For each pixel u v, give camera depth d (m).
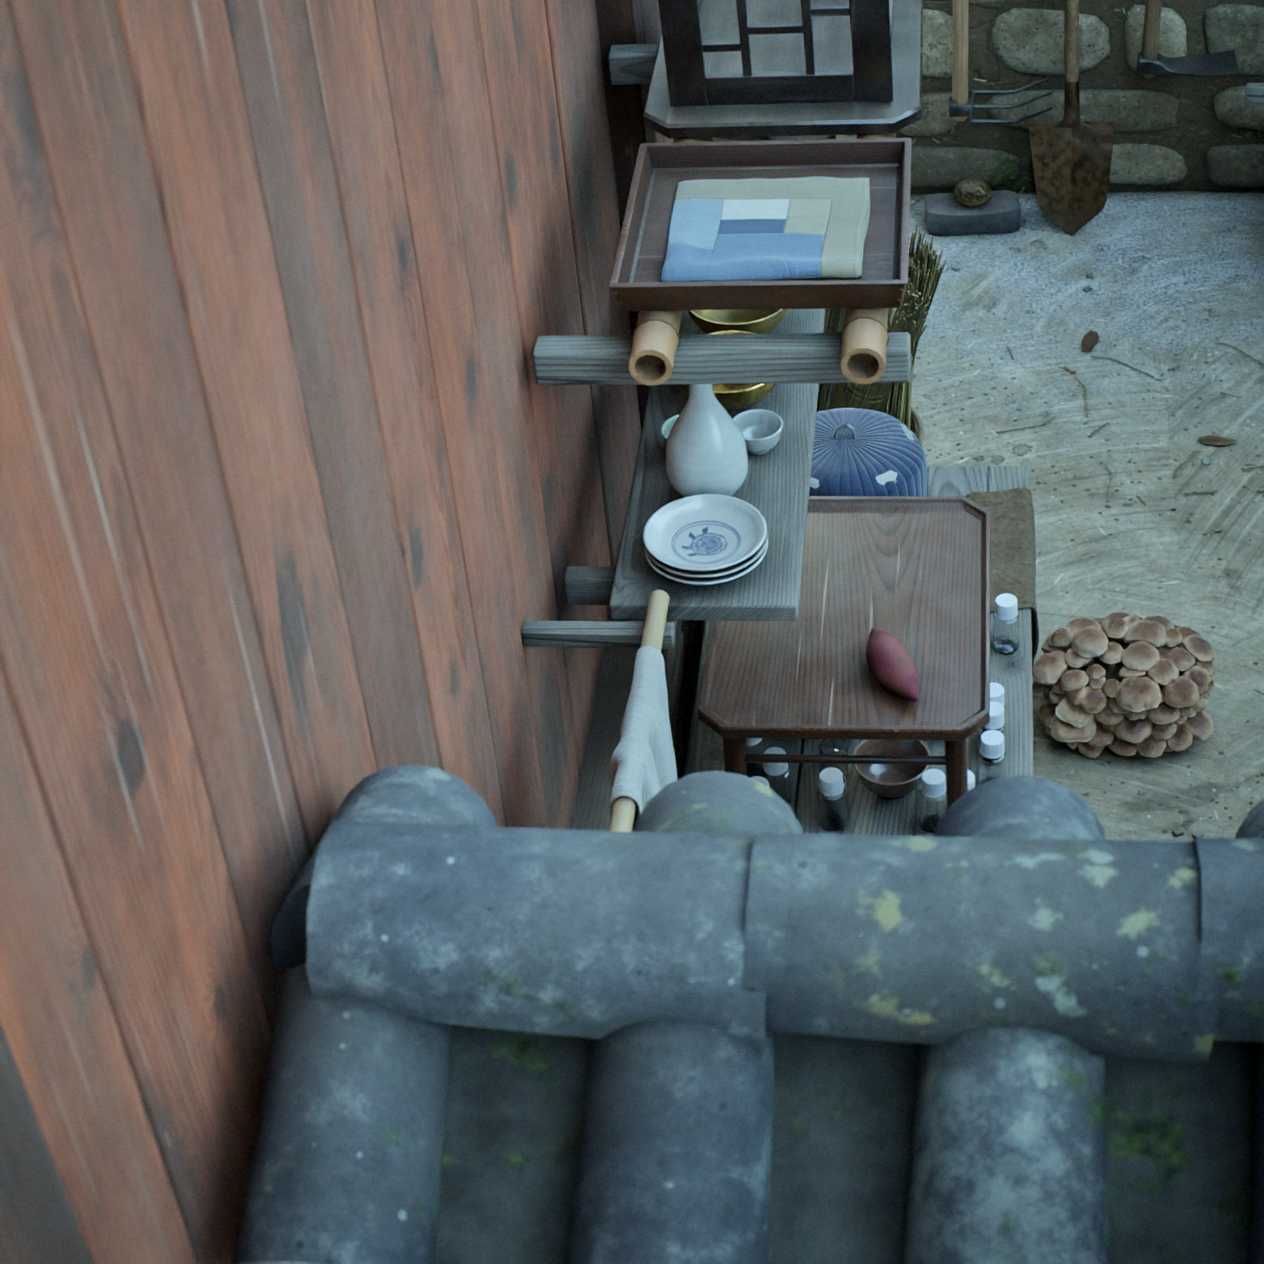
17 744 1.383
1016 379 4.955
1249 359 4.900
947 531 3.447
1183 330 5.016
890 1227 1.681
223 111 1.768
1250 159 5.361
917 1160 1.631
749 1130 1.652
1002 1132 1.588
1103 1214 1.585
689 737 3.575
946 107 5.427
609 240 3.605
